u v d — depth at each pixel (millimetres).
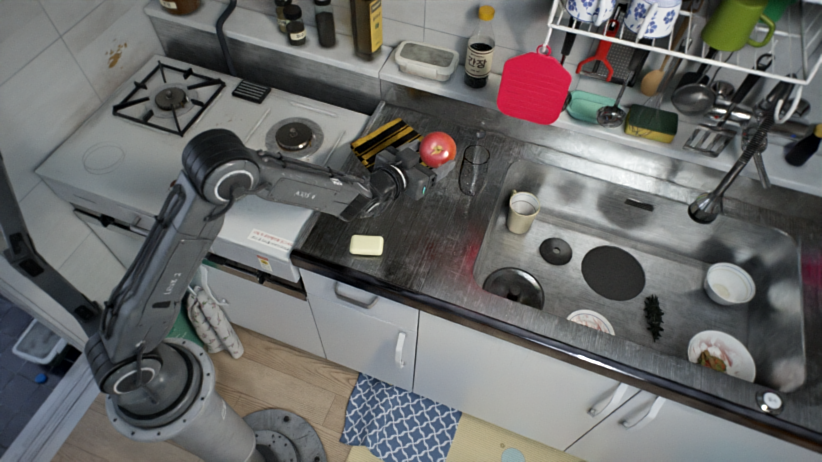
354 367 1682
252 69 1523
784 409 987
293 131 1355
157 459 1697
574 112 1236
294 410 1788
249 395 1814
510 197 1432
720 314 1300
